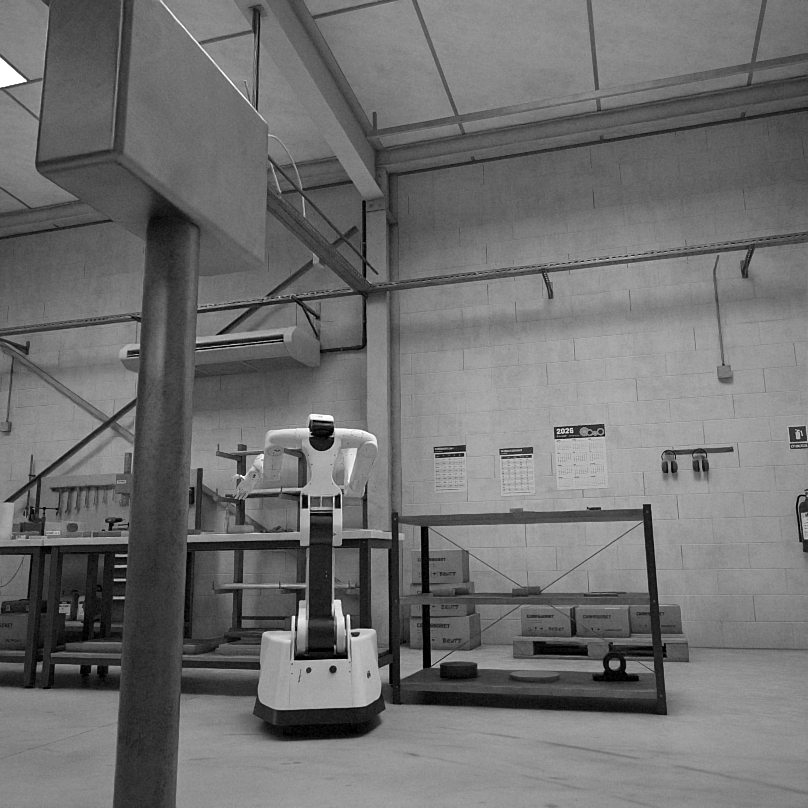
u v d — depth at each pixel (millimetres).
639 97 6500
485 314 7076
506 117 6772
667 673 4727
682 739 3013
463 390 6999
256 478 4303
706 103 6443
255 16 4950
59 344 8424
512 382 6883
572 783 2445
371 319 6956
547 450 6677
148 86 579
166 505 588
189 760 2798
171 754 562
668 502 6312
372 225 7136
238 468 7208
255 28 4931
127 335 8186
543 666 5111
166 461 594
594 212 6963
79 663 4429
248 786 2462
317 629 3259
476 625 6308
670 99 6496
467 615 6155
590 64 6126
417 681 3902
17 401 8442
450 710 3660
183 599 593
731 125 6755
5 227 8380
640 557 6294
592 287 6837
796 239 5917
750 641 5949
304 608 3614
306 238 5748
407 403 7131
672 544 6245
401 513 6932
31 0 5553
